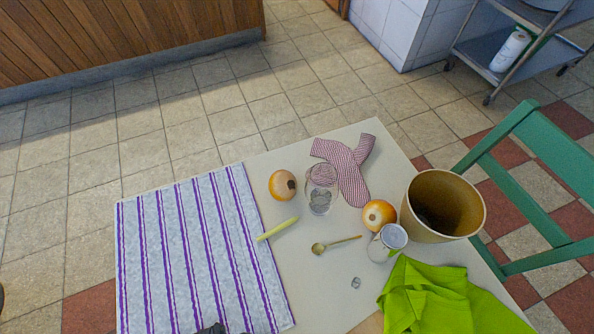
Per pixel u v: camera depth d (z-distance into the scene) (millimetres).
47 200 1530
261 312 550
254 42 2299
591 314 1194
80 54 1834
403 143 1705
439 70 2069
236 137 1752
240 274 589
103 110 1898
